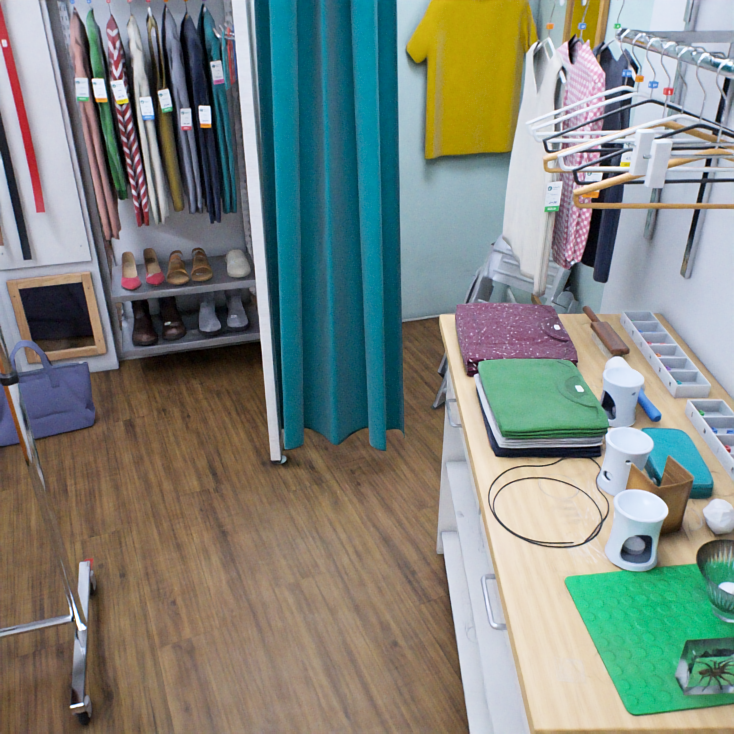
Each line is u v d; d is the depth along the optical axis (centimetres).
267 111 216.4
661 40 130.6
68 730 182.0
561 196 189.8
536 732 91.0
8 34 263.7
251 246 337.9
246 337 322.4
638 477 119.1
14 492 262.5
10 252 300.2
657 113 196.4
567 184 185.6
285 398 250.6
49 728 182.4
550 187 170.2
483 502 128.4
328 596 219.5
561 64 164.5
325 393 258.6
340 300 239.5
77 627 193.3
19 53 267.5
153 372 337.2
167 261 329.1
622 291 223.6
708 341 168.7
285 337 239.0
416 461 277.5
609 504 127.7
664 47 125.3
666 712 92.8
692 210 176.3
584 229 177.6
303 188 228.8
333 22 201.4
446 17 308.8
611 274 233.2
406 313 381.5
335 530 244.5
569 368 155.9
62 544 180.0
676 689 95.2
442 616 212.7
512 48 322.0
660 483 131.9
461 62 319.8
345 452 282.6
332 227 223.1
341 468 273.9
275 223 233.6
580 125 137.9
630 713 92.5
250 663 198.9
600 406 142.0
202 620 211.8
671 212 188.1
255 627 209.5
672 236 187.7
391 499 258.3
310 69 210.4
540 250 181.1
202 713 185.9
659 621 104.9
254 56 208.6
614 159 173.3
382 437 257.5
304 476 269.8
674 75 185.7
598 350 177.0
